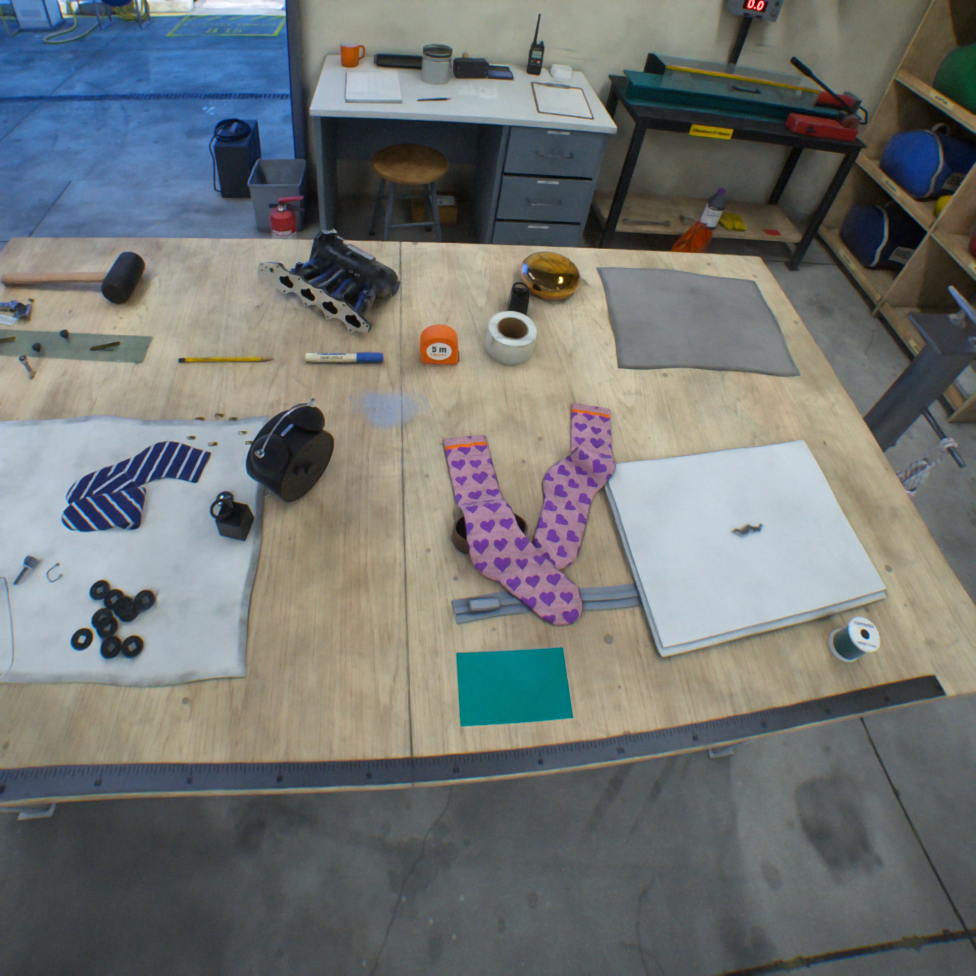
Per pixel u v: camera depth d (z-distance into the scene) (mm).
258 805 1162
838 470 964
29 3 4357
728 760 1325
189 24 4810
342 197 2984
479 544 767
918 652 732
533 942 1044
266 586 728
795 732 1381
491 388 1024
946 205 2318
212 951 986
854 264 2912
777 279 2910
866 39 2579
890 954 1088
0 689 583
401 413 965
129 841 1082
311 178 2888
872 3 2452
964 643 745
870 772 1319
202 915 1018
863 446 1010
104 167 2992
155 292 1097
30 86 3689
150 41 4449
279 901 1047
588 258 1332
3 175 2853
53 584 676
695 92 2369
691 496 882
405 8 2361
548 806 1227
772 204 3154
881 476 962
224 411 921
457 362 1059
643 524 840
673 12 2458
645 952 1049
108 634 641
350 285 1108
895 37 2575
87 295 1068
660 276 1310
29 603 655
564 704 660
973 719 1430
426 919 1053
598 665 700
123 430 864
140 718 587
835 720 662
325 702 633
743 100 2407
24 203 2686
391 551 788
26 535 717
